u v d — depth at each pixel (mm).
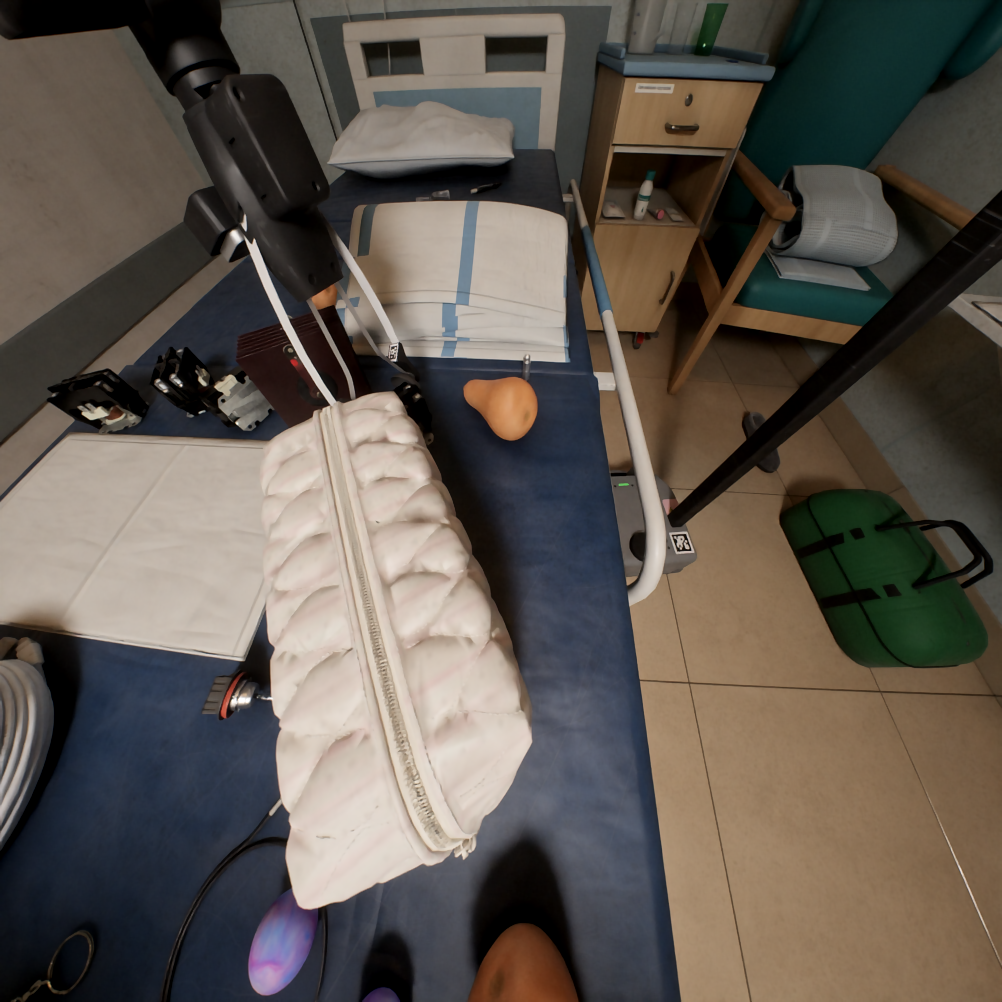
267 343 280
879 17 735
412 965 158
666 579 893
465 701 112
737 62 748
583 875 176
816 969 507
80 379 334
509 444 351
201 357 454
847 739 682
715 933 537
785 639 800
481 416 375
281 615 128
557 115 1058
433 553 140
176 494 318
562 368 421
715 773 661
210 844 183
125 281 1103
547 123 1076
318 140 1250
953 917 528
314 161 174
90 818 188
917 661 636
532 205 766
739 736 695
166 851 181
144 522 301
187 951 159
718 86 750
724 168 978
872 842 590
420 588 131
